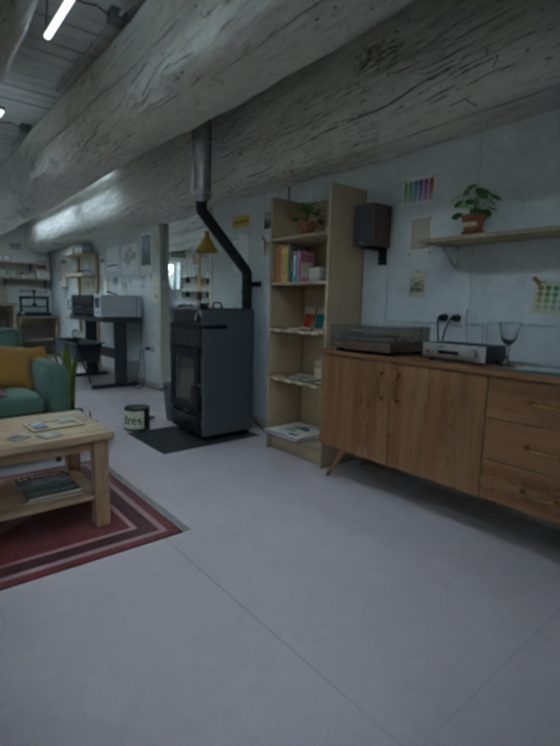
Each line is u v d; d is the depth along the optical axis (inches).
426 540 78.44
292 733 42.53
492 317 89.44
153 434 136.80
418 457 85.42
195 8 73.29
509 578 67.91
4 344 118.79
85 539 75.74
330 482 103.19
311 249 125.37
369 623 57.55
